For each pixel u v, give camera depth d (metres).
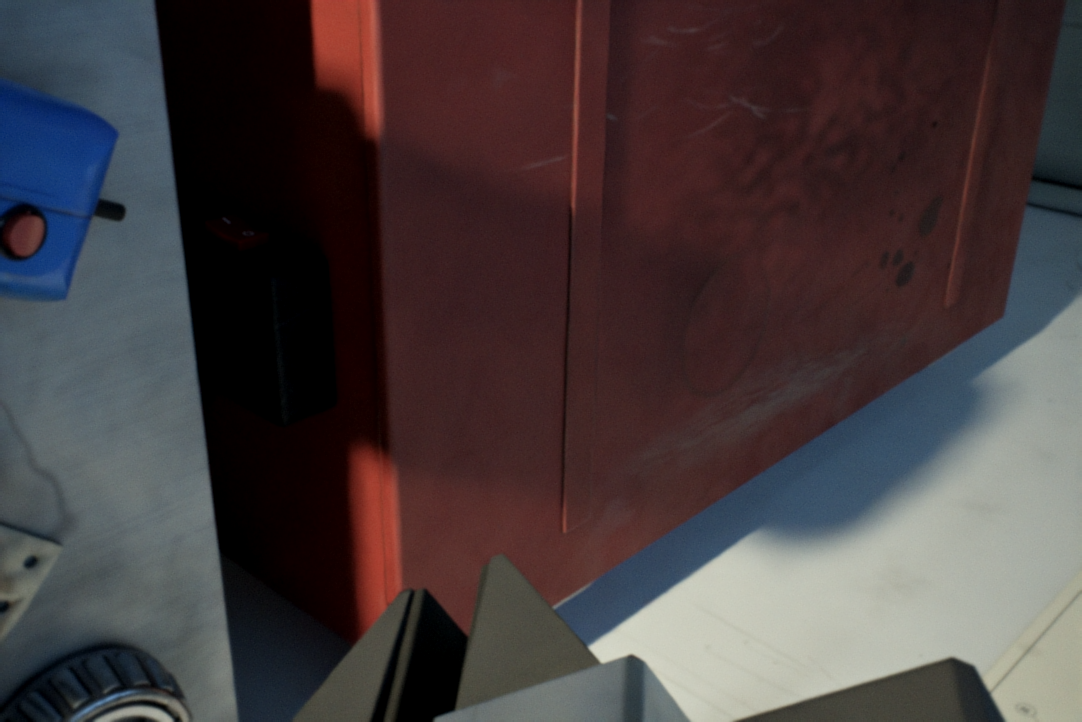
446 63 0.513
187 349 0.501
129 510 0.504
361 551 0.617
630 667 0.122
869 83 0.793
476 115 0.535
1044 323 1.272
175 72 0.602
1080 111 1.646
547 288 0.610
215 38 0.568
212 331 0.584
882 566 0.858
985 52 0.912
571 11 0.560
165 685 0.513
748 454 0.827
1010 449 1.019
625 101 0.610
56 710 0.481
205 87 0.587
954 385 1.131
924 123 0.872
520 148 0.563
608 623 0.793
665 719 0.122
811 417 0.882
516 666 0.138
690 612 0.805
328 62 0.513
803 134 0.750
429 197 0.529
